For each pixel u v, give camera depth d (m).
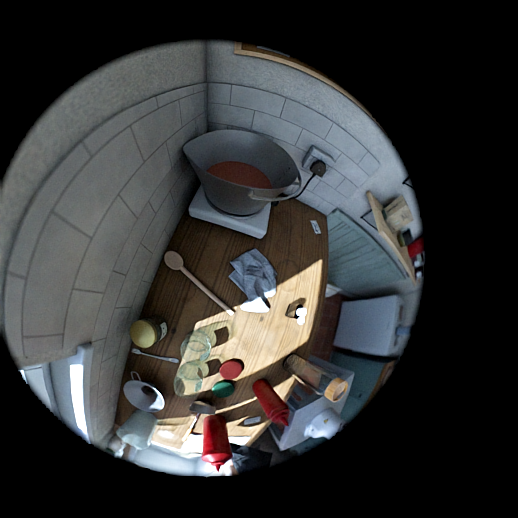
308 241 0.443
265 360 0.334
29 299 0.060
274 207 0.482
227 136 0.323
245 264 0.416
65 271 0.115
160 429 0.236
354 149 0.166
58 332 0.101
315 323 0.359
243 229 0.407
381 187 0.179
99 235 0.162
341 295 1.214
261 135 0.313
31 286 0.065
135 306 0.334
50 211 0.076
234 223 0.398
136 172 0.184
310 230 0.456
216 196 0.319
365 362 0.444
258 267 0.413
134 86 0.073
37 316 0.069
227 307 0.374
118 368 0.281
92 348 0.164
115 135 0.108
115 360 0.263
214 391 0.296
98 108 0.062
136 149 0.156
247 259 0.417
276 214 0.473
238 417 0.265
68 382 0.111
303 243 0.440
